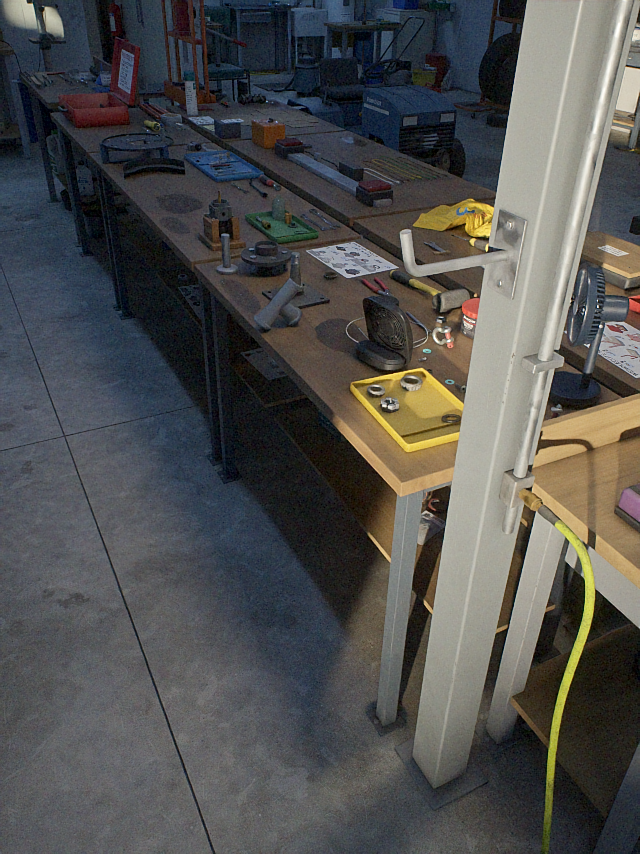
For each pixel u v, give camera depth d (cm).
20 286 435.8
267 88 1037.4
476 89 1032.4
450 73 1046.0
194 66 477.6
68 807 175.5
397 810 176.0
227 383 259.7
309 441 267.0
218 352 251.5
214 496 273.7
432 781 178.3
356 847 168.7
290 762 185.5
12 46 692.5
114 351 369.4
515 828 173.1
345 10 1142.9
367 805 176.8
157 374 350.5
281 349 189.4
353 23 967.7
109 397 332.0
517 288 107.9
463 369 182.1
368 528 227.5
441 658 158.4
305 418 280.0
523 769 185.3
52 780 181.0
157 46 799.7
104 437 305.1
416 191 314.2
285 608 228.1
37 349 369.5
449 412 164.4
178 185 315.1
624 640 195.0
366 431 157.9
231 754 187.1
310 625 222.6
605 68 90.4
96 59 537.2
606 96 91.9
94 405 326.0
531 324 110.9
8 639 216.6
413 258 99.8
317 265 239.8
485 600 145.7
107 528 257.8
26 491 274.4
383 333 183.6
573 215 100.3
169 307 415.3
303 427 274.8
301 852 167.6
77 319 399.7
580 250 107.5
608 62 89.9
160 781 181.0
